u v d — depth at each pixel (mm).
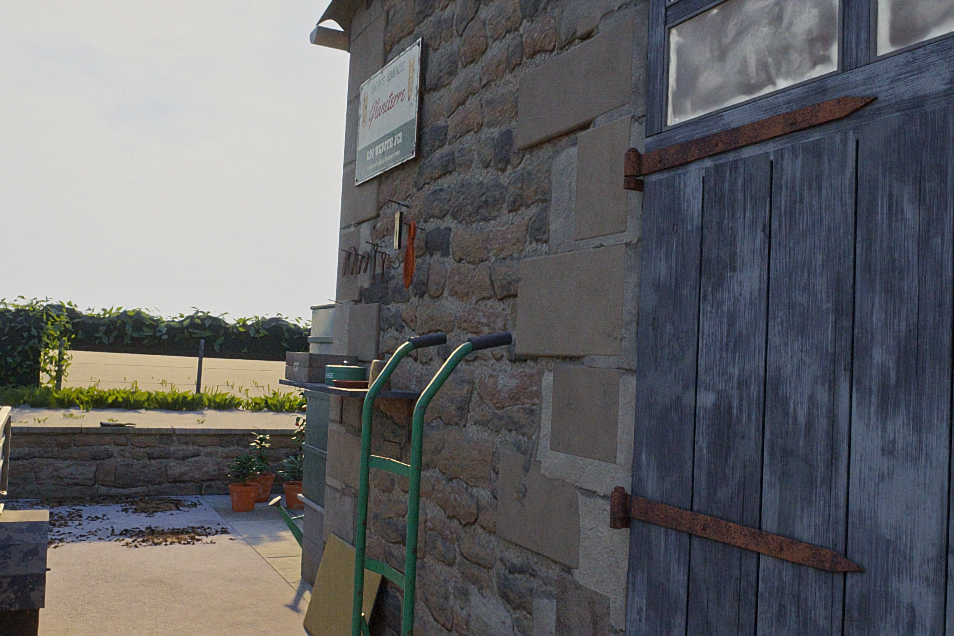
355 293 3350
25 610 2549
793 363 1363
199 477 6184
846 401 1268
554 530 1975
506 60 2357
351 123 3539
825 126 1335
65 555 4231
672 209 1656
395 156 3018
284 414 14649
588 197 1933
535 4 2231
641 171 1741
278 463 6470
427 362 2712
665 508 1608
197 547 4563
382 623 2924
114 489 5918
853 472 1248
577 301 1947
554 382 2013
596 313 1877
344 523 3294
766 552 1379
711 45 1602
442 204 2672
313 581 3892
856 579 1230
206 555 4397
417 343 2252
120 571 3993
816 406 1317
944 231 1143
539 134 2149
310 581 3933
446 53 2740
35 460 5704
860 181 1270
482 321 2384
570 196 2004
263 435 6420
